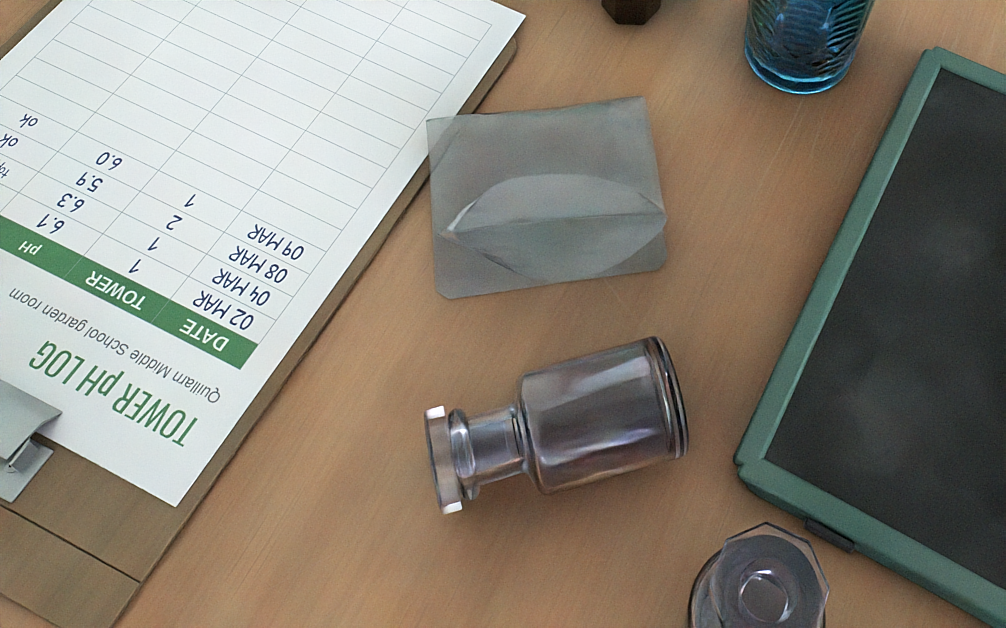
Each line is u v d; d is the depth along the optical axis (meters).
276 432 0.548
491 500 0.536
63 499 0.526
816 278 0.587
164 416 0.546
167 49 0.656
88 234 0.593
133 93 0.639
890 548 0.518
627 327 0.583
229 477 0.537
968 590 0.511
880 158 0.626
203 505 0.530
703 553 0.528
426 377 0.565
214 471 0.535
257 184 0.613
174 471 0.533
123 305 0.574
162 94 0.640
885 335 0.573
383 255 0.598
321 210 0.606
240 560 0.518
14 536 0.518
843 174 0.637
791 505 0.527
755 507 0.540
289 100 0.641
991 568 0.518
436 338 0.576
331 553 0.521
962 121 0.644
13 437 0.529
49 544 0.516
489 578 0.518
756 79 0.669
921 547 0.519
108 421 0.544
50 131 0.624
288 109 0.638
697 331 0.584
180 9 0.671
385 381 0.563
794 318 0.590
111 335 0.566
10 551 0.515
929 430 0.549
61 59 0.649
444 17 0.677
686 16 0.691
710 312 0.590
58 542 0.517
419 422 0.553
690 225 0.616
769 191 0.629
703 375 0.572
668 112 0.654
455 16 0.678
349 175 0.618
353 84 0.649
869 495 0.532
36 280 0.579
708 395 0.567
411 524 0.529
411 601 0.512
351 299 0.585
